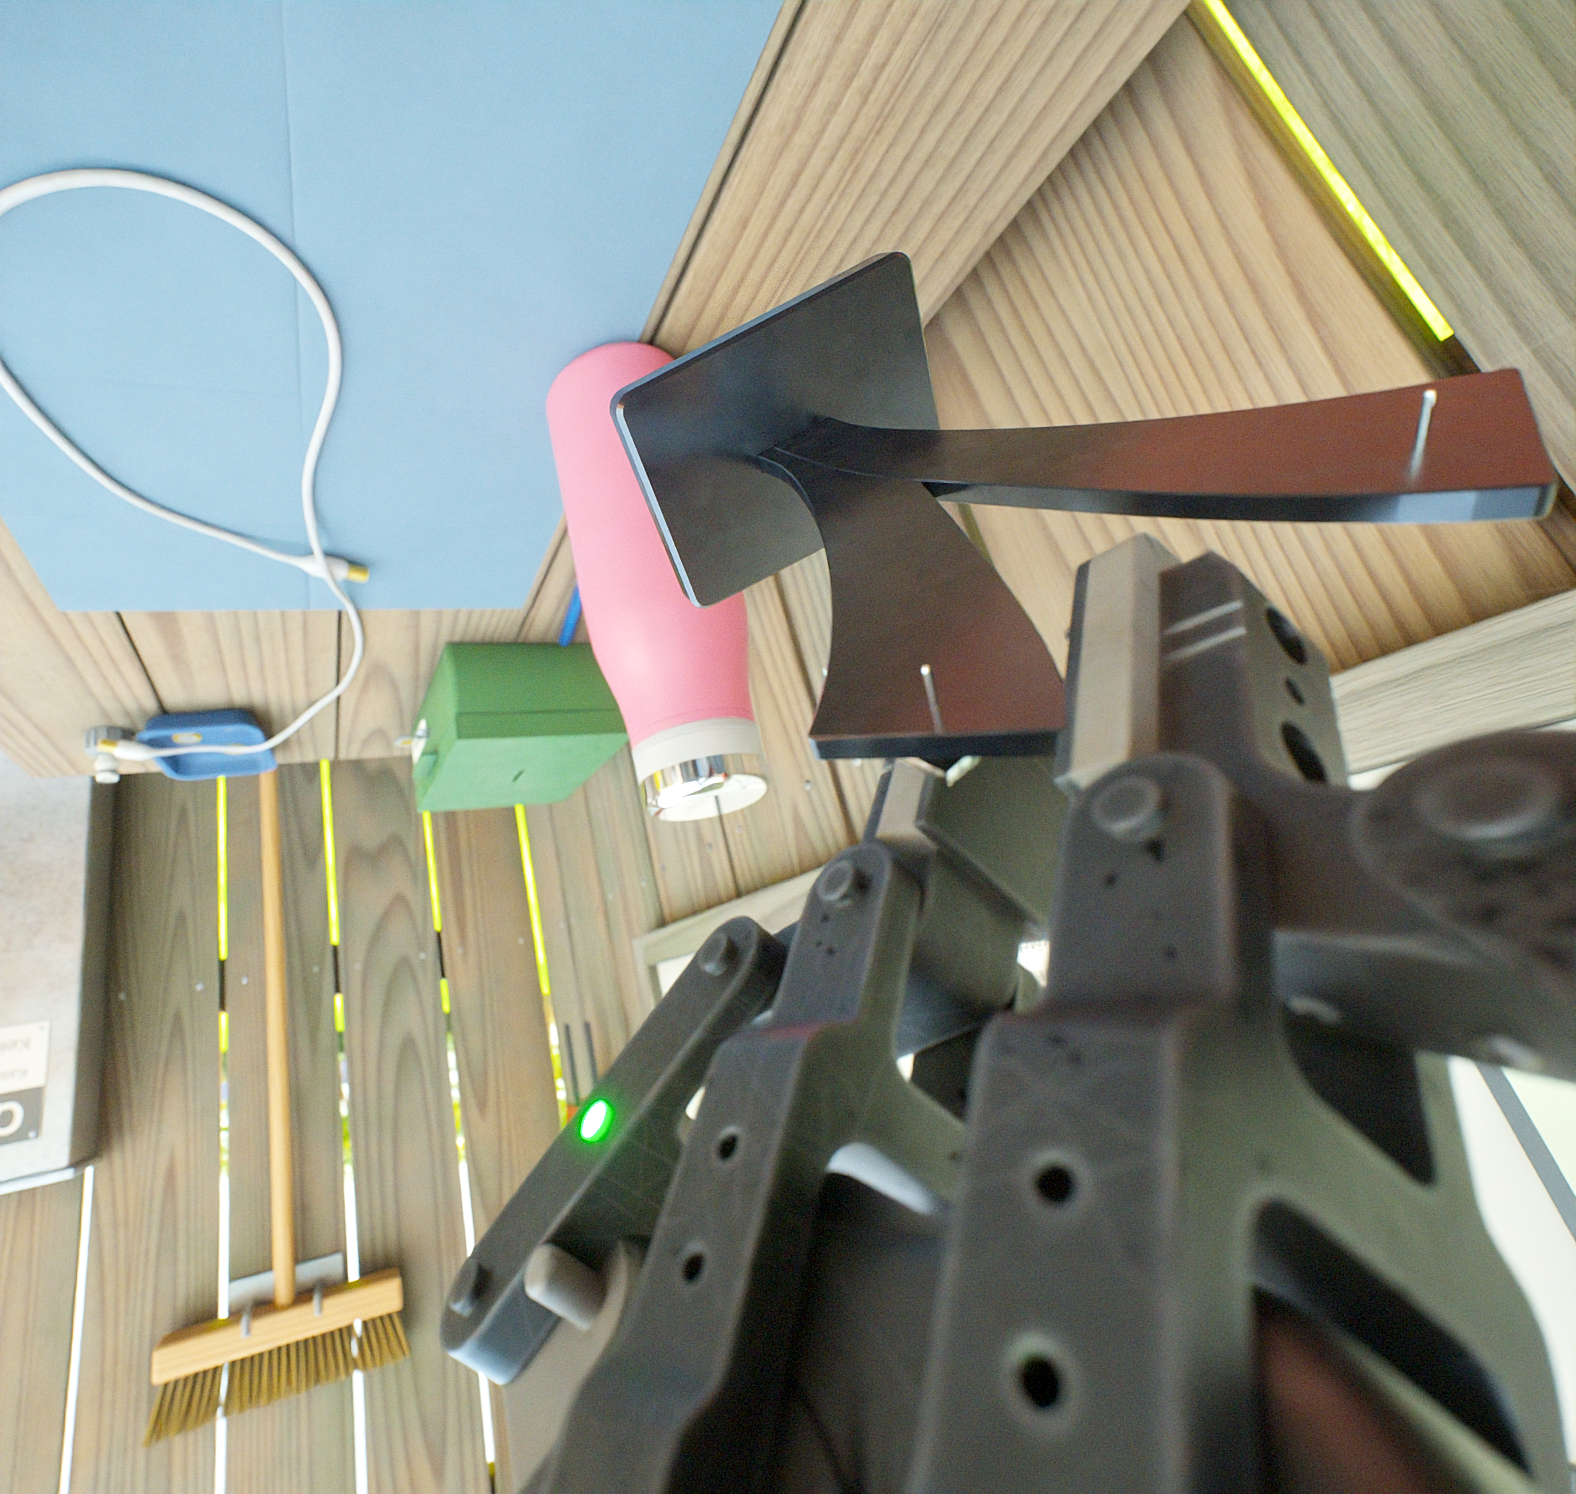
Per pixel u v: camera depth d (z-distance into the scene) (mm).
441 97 266
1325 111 277
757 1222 58
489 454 435
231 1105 1097
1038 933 88
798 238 339
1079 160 358
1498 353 241
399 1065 1174
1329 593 279
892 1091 69
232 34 241
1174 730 70
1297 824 57
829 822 552
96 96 251
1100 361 352
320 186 286
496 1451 1036
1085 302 357
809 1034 68
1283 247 288
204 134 265
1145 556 86
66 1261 989
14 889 1008
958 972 81
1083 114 311
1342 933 50
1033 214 380
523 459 443
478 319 350
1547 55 231
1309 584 284
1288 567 289
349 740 800
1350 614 274
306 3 237
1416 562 258
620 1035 969
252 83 254
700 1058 89
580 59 262
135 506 426
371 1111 1141
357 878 1260
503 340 363
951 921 82
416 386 380
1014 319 392
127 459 393
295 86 256
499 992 1254
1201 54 312
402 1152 1132
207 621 546
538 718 634
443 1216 1117
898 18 268
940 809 85
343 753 831
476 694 624
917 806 86
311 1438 991
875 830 97
